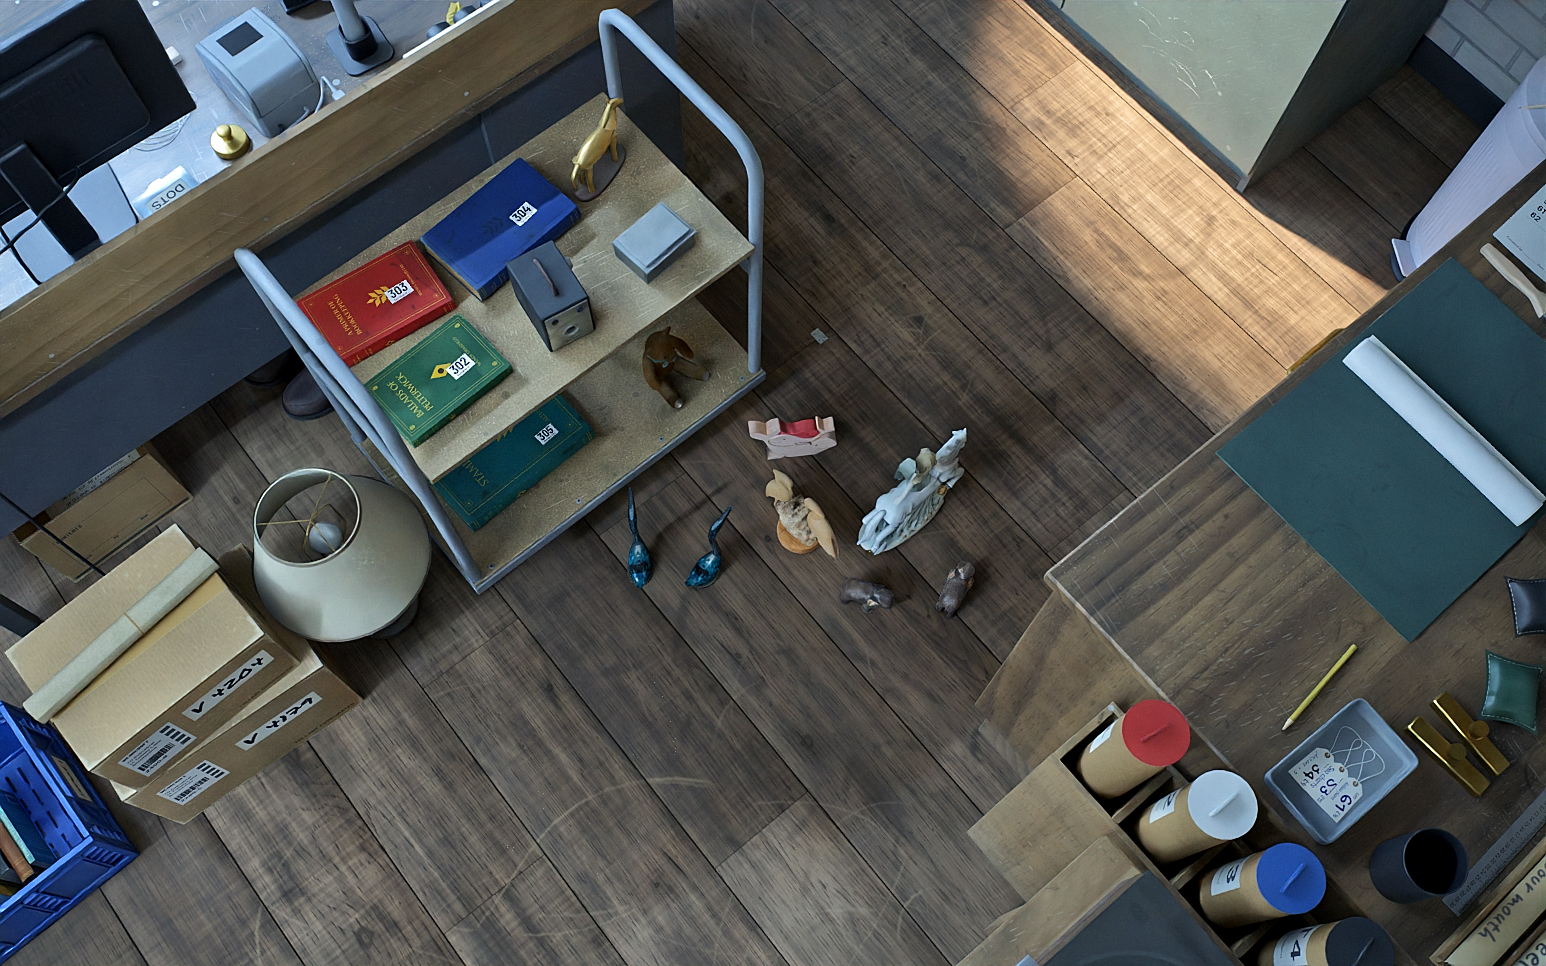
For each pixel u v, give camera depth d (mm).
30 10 2388
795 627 2741
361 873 2567
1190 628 1809
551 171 2355
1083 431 2898
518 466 2638
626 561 2792
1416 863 1694
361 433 2680
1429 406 1877
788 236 3075
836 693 2691
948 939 2524
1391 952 1589
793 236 3075
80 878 2467
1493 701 1749
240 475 2861
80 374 2243
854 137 3171
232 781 2587
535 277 2153
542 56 2338
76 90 1958
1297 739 1755
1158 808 1790
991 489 2850
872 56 3255
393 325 2209
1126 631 1808
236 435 2895
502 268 2240
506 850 2582
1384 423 1915
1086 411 2915
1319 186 3122
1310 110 2950
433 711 2679
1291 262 3049
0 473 2293
